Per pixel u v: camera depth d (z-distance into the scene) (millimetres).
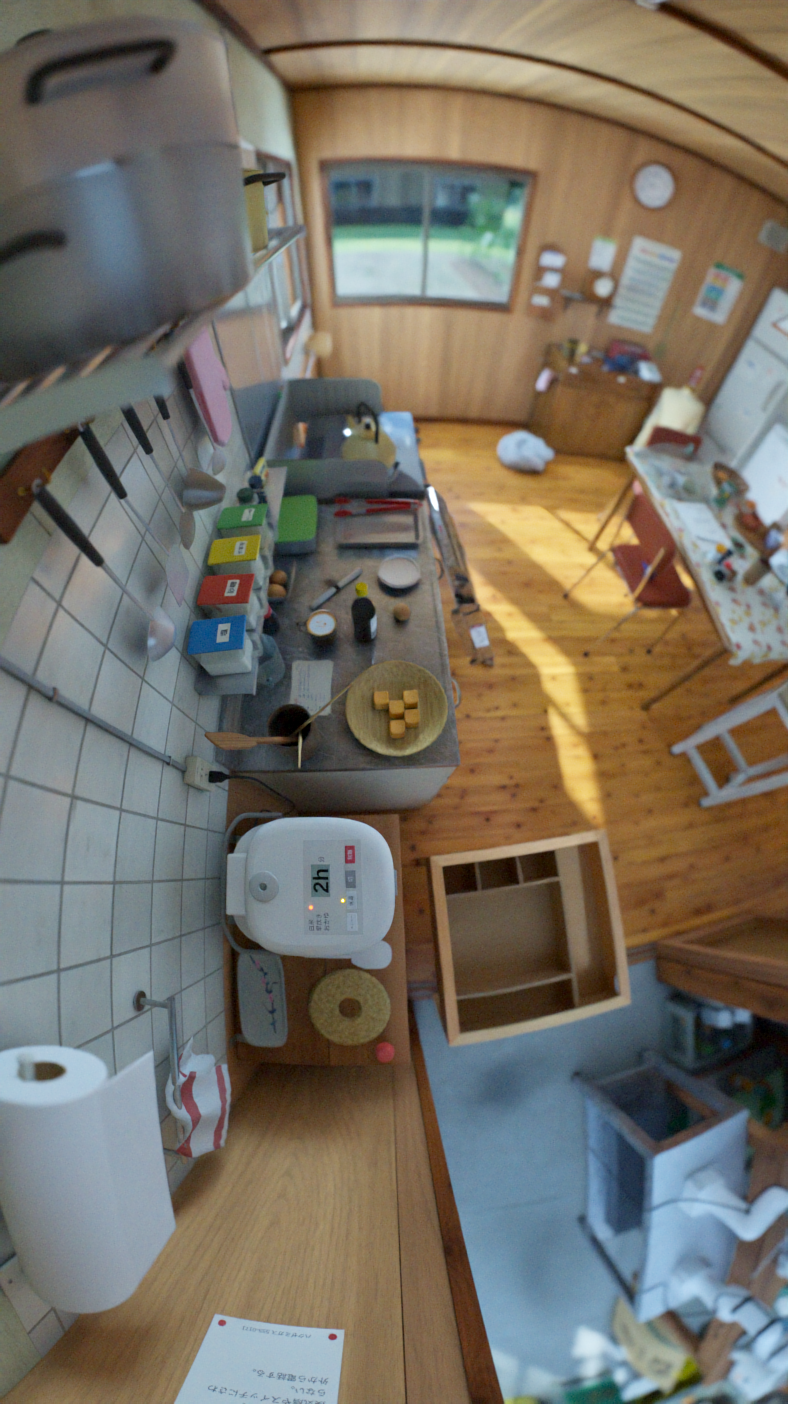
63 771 367
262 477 989
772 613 1229
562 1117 1083
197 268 169
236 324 796
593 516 2373
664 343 1953
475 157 1054
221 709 861
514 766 1708
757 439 1994
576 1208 865
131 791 500
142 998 422
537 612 2037
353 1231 291
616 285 1588
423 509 1236
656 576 1579
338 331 2088
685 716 1796
